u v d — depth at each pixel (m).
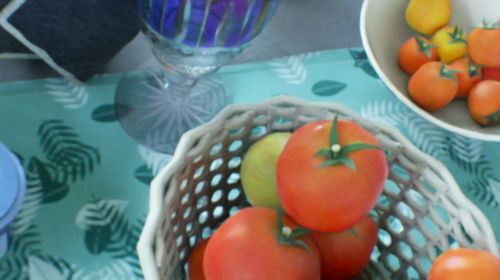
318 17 0.635
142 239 0.414
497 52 0.582
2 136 0.516
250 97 0.577
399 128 0.592
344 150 0.417
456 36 0.599
